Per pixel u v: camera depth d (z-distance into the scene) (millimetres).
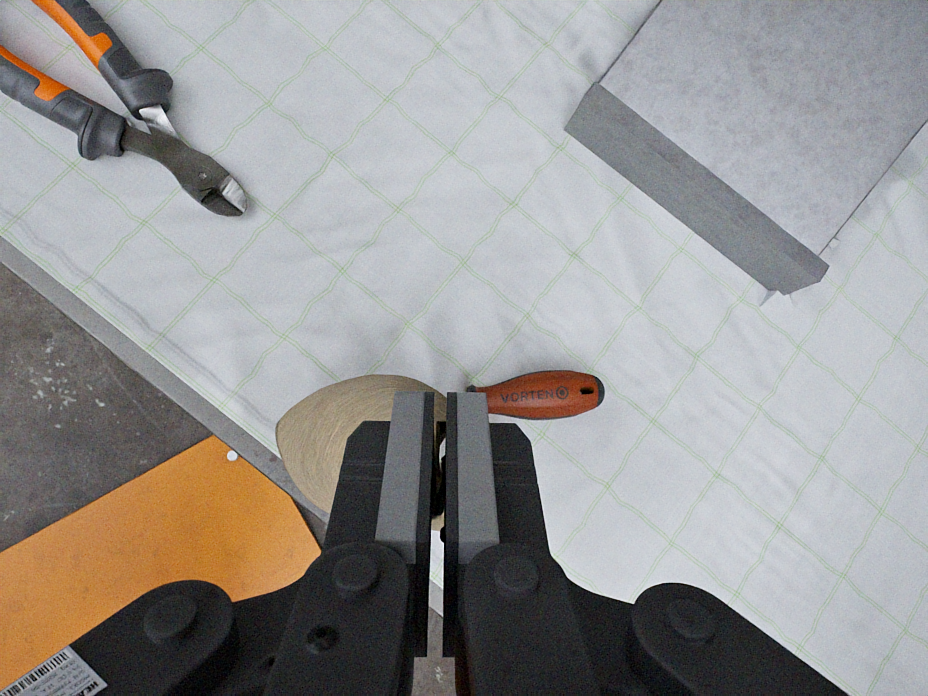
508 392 361
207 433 1205
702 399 403
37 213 357
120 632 69
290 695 64
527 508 95
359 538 88
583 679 66
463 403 110
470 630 71
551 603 74
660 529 386
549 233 403
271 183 380
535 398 360
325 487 241
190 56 384
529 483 100
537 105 415
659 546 384
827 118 401
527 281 396
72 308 354
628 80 401
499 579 75
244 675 71
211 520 1172
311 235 379
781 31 398
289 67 393
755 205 406
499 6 422
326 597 74
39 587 1113
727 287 417
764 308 414
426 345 380
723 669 68
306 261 377
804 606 393
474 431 103
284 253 375
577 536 377
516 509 94
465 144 403
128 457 1178
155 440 1189
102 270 358
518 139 410
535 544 89
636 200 416
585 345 396
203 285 366
